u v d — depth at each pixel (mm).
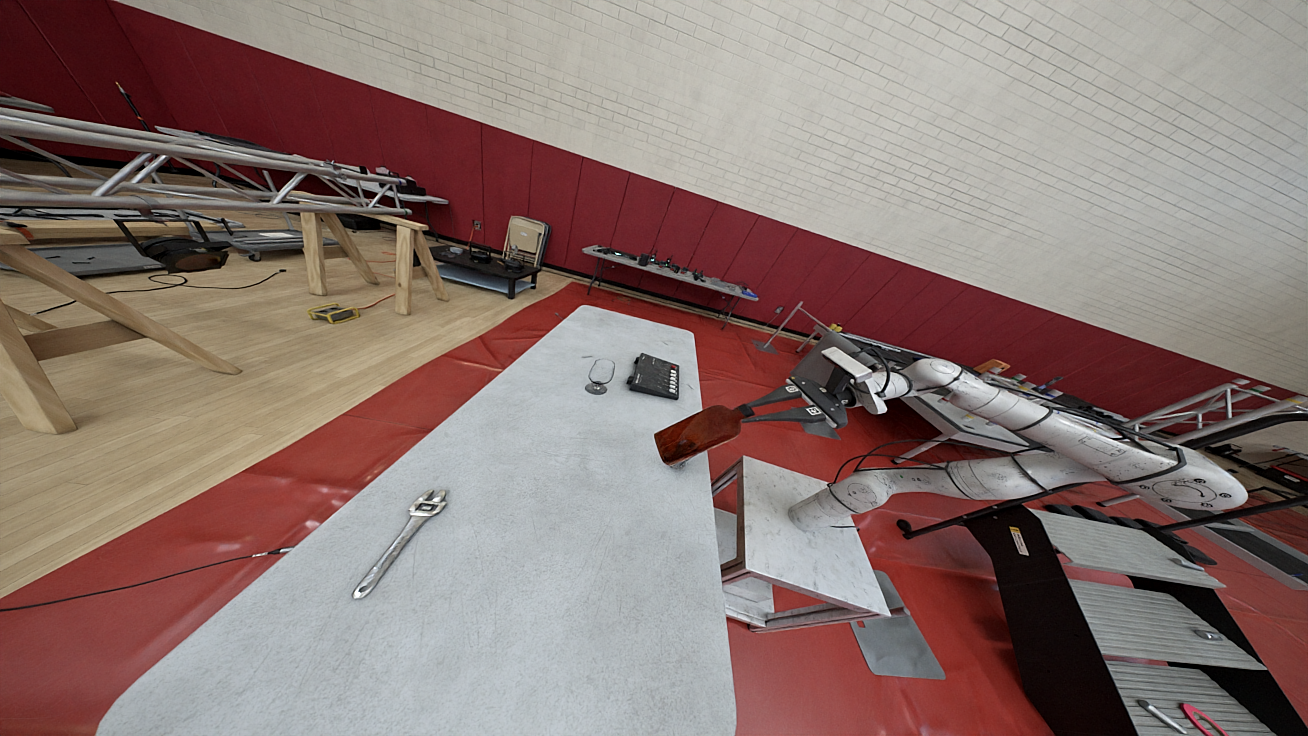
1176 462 376
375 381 1572
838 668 1011
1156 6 2605
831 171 3543
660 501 706
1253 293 4338
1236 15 2620
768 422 2315
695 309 4812
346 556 460
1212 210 3644
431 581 461
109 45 2918
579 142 3457
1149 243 3935
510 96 3206
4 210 1968
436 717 353
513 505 601
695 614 521
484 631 429
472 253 2928
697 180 3668
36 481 870
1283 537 3164
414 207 3983
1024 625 1151
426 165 3640
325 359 1612
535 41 2917
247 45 2988
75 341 988
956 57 2866
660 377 1179
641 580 545
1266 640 1708
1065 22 2689
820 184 3639
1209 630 1210
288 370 1478
